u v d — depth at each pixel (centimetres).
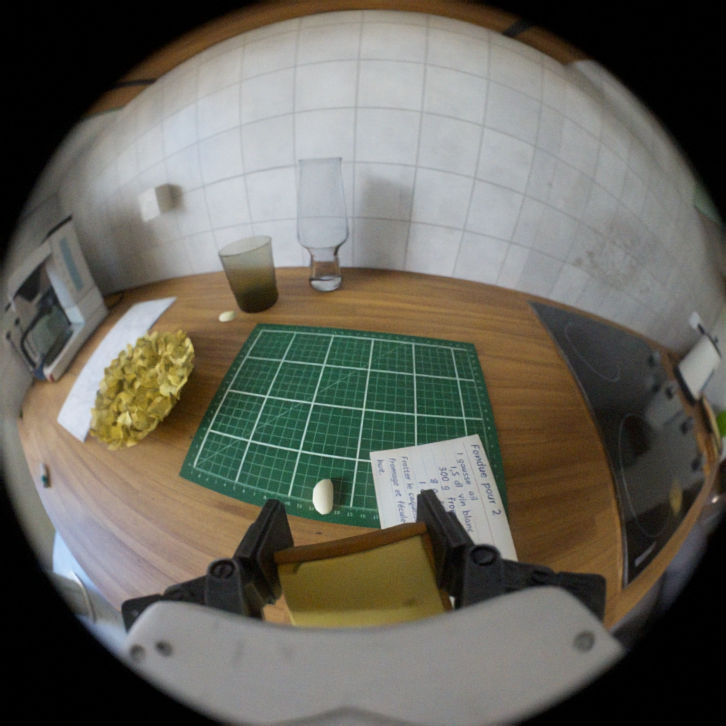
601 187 19.3
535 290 41.0
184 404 20.6
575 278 36.3
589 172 18.3
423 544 7.2
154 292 38.7
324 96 17.8
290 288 36.5
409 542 7.2
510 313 35.3
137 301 36.6
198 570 10.4
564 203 25.4
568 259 33.7
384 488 16.7
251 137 22.2
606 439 18.4
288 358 25.4
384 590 6.0
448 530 6.5
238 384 22.6
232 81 11.7
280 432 19.5
